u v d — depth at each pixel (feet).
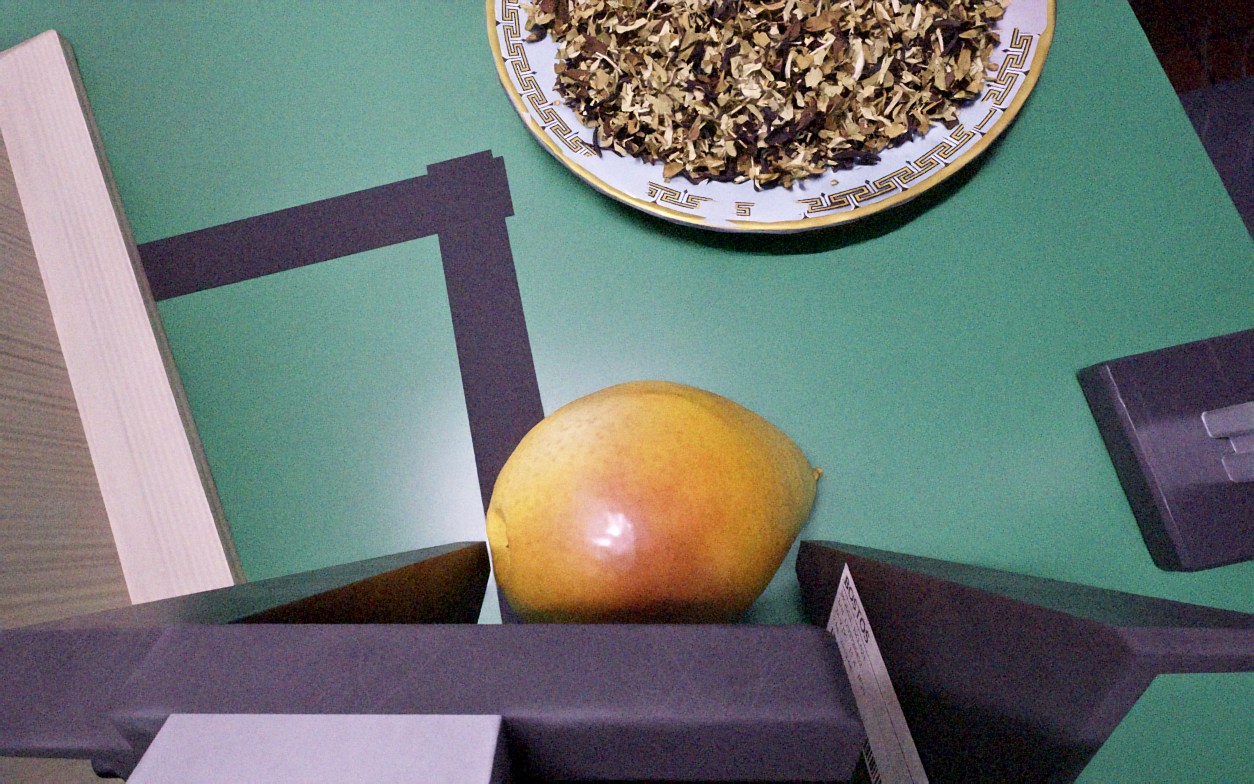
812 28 0.595
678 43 0.607
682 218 0.601
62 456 0.568
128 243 0.708
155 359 0.659
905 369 0.614
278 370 0.669
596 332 0.650
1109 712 0.170
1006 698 0.210
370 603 0.267
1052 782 0.191
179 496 0.612
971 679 0.231
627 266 0.665
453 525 0.613
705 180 0.625
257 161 0.736
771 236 0.659
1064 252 0.629
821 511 0.588
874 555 0.351
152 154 0.751
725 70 0.619
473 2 0.766
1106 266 0.622
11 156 0.694
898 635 0.295
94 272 0.673
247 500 0.637
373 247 0.695
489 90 0.733
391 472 0.631
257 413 0.659
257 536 0.627
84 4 0.817
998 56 0.628
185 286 0.702
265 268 0.699
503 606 0.590
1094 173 0.647
